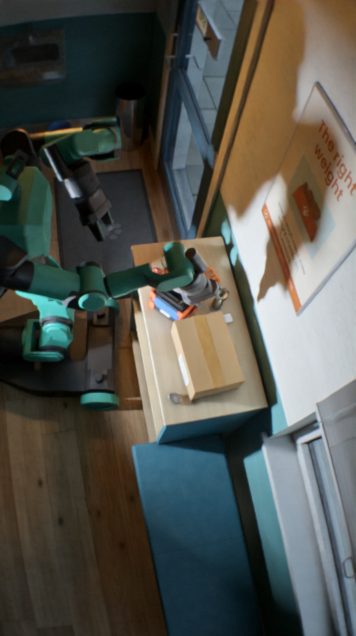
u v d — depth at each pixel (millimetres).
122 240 2822
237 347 1634
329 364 1119
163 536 1767
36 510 2149
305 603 1395
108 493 2224
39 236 1231
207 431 1851
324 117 931
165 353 1598
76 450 2295
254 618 1651
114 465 2285
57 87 2767
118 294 1303
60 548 2086
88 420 2365
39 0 2103
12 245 1157
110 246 2796
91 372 2252
